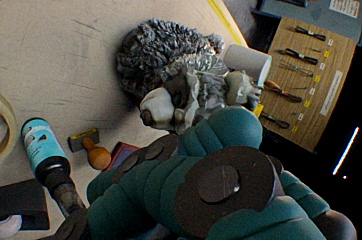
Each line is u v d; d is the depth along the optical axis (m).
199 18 0.351
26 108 0.182
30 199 0.189
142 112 0.176
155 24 0.243
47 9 0.152
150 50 0.223
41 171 0.138
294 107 2.087
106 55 0.240
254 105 0.148
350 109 9.003
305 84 2.013
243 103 0.149
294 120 2.081
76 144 0.252
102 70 0.246
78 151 0.274
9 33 0.132
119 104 0.301
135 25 0.251
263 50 3.740
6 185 0.186
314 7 1.919
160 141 0.054
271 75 2.267
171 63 0.208
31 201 0.188
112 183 0.053
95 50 0.223
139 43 0.230
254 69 0.462
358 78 5.192
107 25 0.218
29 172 0.214
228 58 0.502
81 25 0.192
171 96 0.176
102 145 0.311
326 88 1.860
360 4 1.525
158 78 0.214
